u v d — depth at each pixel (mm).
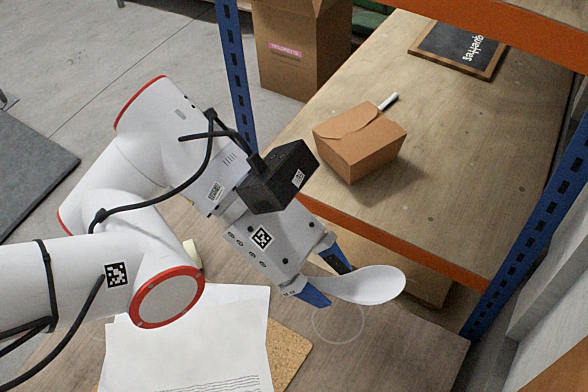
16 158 2075
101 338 733
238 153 465
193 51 2644
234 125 2250
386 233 741
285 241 482
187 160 438
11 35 2897
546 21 367
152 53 2647
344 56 2352
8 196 1927
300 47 2075
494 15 390
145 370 700
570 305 417
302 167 418
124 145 431
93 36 2808
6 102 2398
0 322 286
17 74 2590
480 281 701
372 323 762
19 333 305
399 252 760
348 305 781
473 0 390
